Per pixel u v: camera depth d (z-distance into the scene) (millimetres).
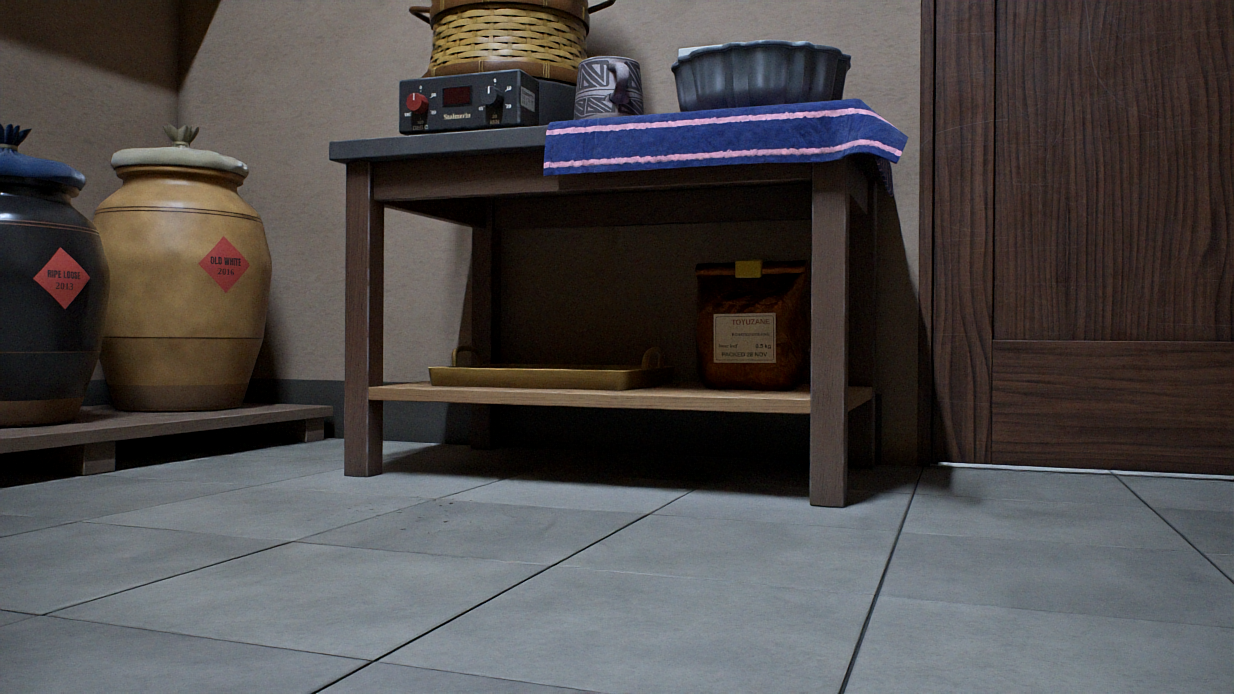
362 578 880
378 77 2075
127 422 1640
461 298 2007
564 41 1582
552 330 1938
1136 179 1599
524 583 866
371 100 2080
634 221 1816
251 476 1523
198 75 2238
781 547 1025
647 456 1825
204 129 2232
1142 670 646
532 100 1506
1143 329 1595
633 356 1881
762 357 1486
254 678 618
